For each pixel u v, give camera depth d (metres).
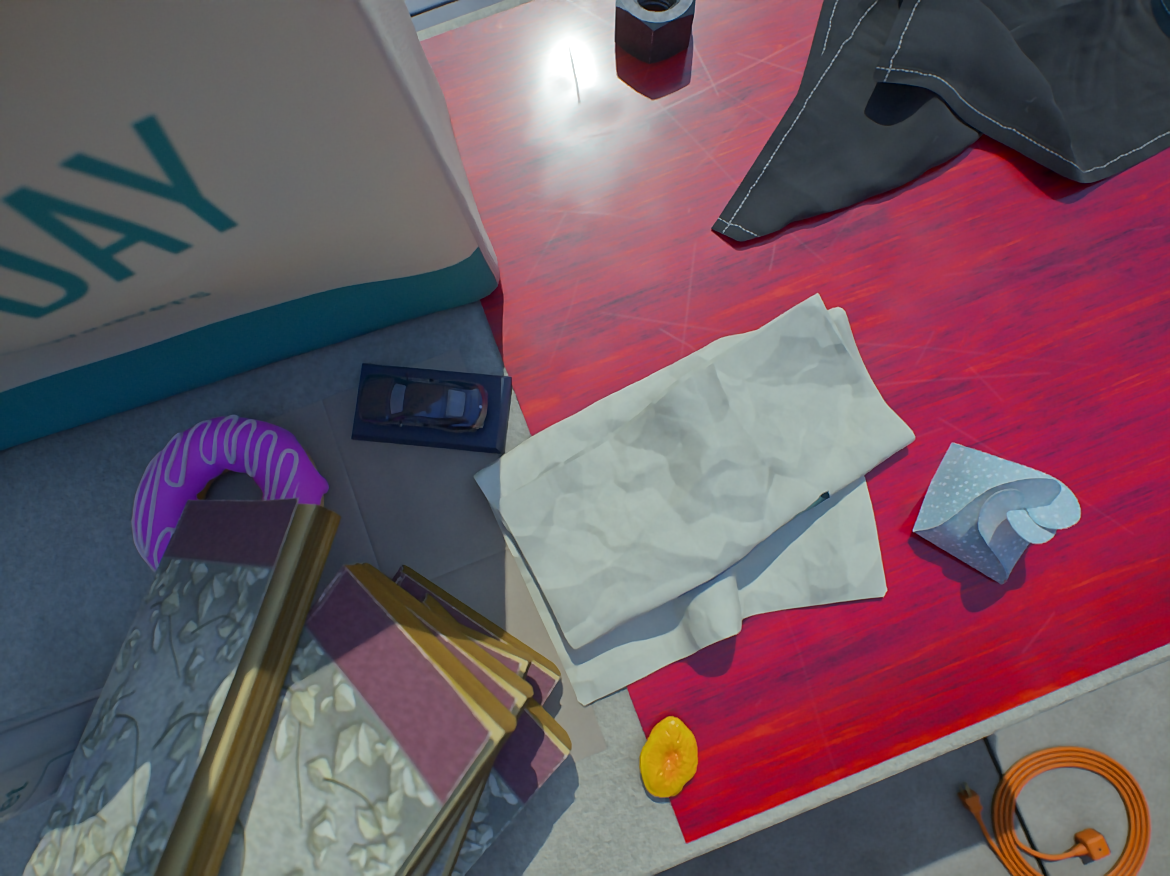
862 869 1.176
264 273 0.261
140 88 0.158
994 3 0.399
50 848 0.257
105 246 0.200
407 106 0.207
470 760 0.219
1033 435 0.367
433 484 0.369
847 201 0.379
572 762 0.349
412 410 0.341
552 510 0.351
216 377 0.365
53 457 0.373
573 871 0.343
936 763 1.198
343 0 0.162
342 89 0.183
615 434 0.356
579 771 0.349
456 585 0.361
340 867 0.224
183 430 0.374
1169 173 0.386
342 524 0.366
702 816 0.343
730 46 0.398
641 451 0.348
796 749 0.347
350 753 0.241
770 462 0.337
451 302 0.363
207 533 0.298
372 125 0.201
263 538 0.269
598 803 0.347
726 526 0.322
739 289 0.379
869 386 0.363
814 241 0.382
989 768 1.196
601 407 0.356
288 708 0.258
